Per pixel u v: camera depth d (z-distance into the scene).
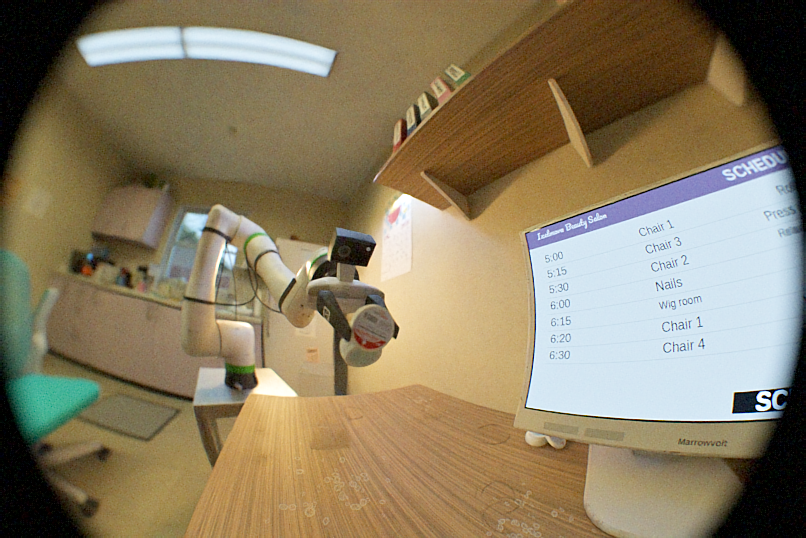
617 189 0.129
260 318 1.110
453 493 0.101
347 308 0.261
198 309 0.267
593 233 0.122
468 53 0.416
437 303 0.618
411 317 0.737
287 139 1.113
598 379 0.082
